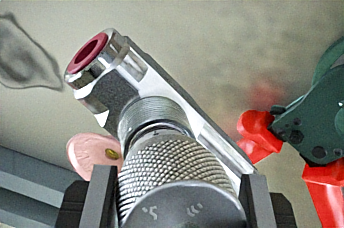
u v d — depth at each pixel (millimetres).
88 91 212
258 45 591
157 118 198
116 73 210
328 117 584
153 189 154
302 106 586
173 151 169
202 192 156
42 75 741
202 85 655
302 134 607
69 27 669
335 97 566
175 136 181
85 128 782
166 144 172
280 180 712
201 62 633
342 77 549
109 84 211
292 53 583
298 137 604
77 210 167
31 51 719
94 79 210
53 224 911
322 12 541
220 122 683
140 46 649
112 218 178
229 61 618
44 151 852
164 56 646
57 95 757
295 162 683
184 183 154
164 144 173
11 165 858
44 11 666
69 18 659
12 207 931
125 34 645
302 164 681
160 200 155
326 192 645
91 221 157
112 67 209
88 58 210
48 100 770
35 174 850
